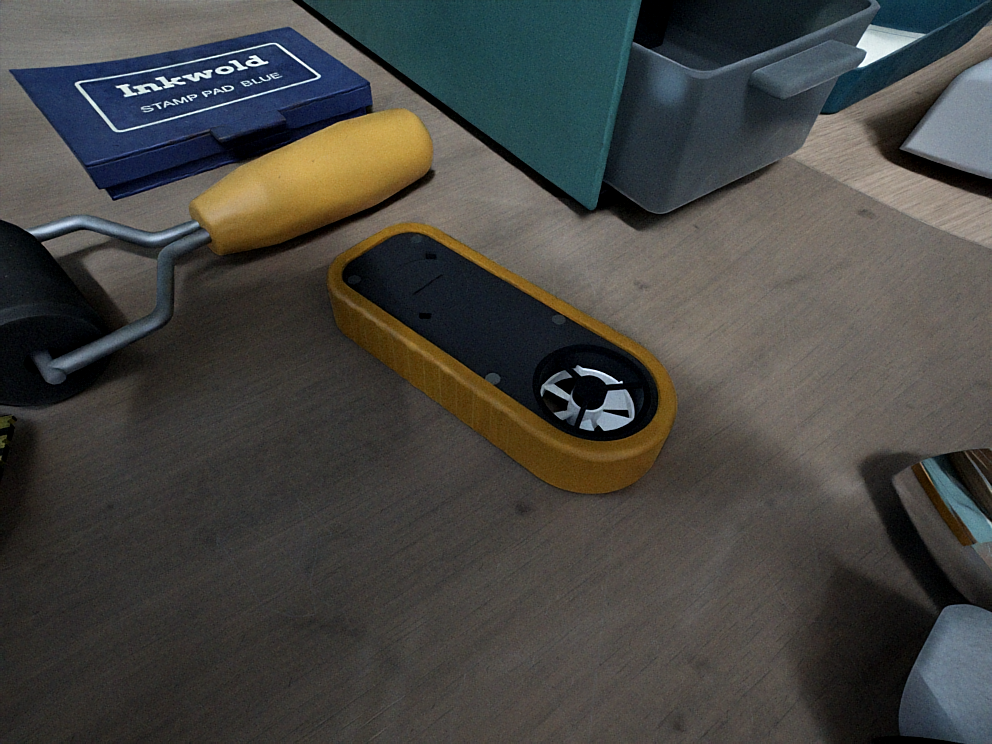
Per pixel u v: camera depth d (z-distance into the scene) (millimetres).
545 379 156
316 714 113
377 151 200
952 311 193
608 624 125
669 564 134
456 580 130
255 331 178
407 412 160
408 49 266
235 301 186
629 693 117
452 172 239
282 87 245
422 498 143
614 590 130
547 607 127
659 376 146
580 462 132
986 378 174
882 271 206
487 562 133
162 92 239
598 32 174
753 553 137
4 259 150
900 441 159
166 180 226
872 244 216
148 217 213
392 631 123
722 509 144
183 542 134
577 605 128
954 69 307
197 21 330
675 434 158
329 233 210
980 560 120
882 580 134
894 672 122
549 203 227
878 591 132
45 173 228
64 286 153
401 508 141
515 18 200
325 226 213
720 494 146
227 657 119
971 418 165
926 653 105
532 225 217
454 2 224
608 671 119
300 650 120
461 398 148
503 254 206
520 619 125
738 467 152
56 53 291
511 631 124
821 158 255
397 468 148
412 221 217
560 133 207
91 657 118
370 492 144
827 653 123
